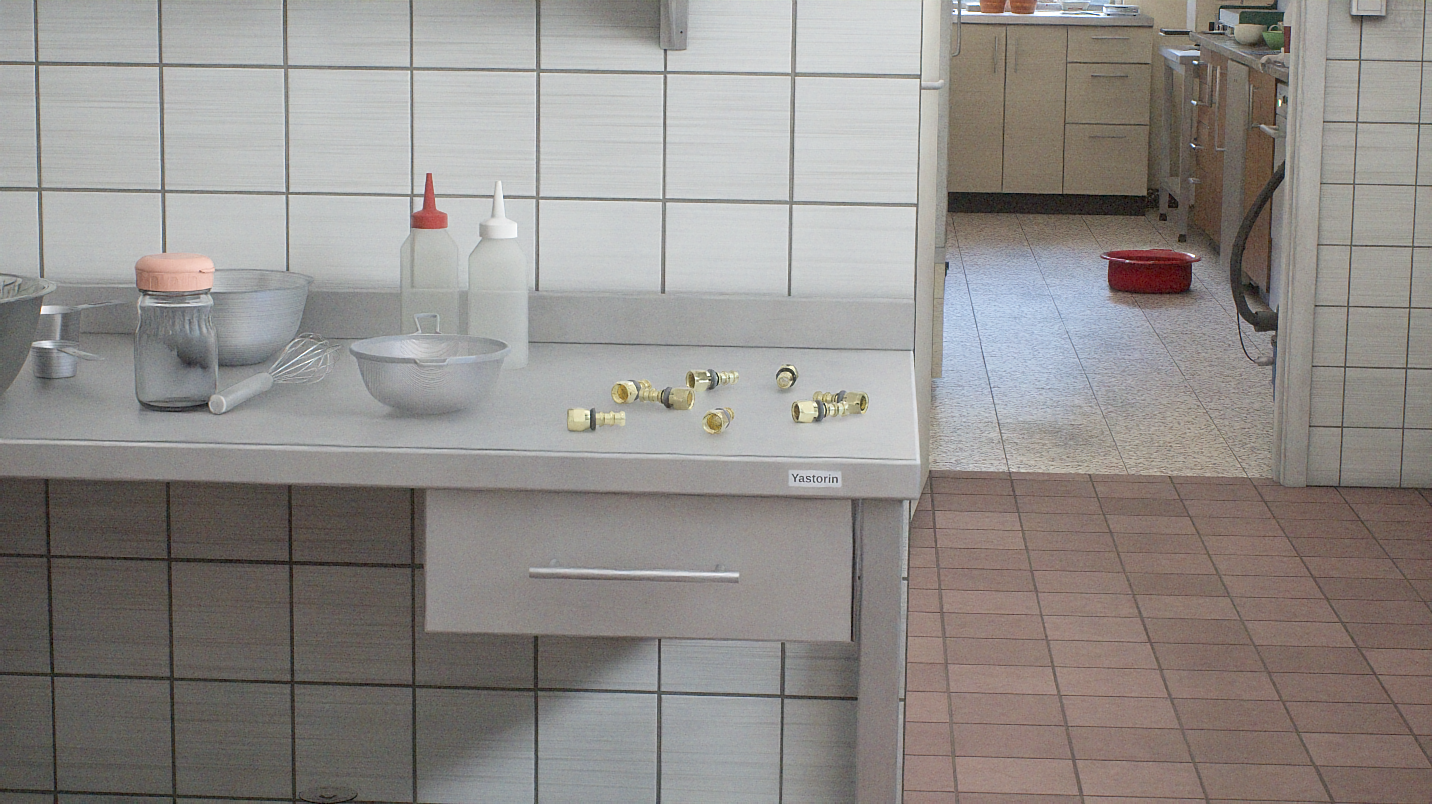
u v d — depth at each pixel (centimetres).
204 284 292.5
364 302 343.3
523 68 339.5
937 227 819.5
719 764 352.2
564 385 313.0
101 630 353.9
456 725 353.3
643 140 340.1
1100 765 478.1
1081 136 1330.8
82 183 344.7
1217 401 835.9
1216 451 758.2
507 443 278.9
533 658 351.4
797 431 287.4
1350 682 531.6
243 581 351.8
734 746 351.7
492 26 338.8
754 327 341.2
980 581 608.2
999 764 478.0
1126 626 571.4
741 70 338.0
